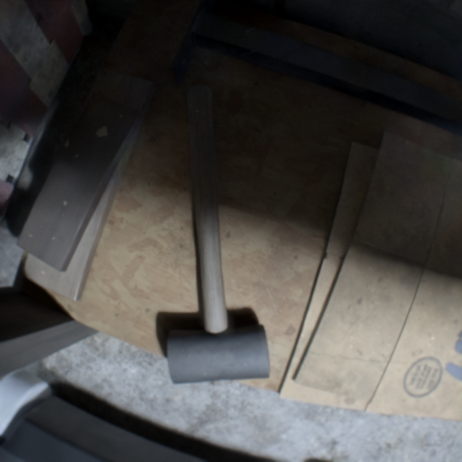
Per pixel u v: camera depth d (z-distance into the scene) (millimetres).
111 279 410
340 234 417
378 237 407
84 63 752
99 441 431
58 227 390
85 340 599
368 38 564
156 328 395
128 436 481
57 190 401
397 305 384
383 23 519
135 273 413
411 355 366
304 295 405
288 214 432
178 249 421
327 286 400
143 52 491
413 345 369
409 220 412
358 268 398
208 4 478
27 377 489
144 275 412
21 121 521
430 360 362
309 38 497
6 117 475
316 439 541
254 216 431
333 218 430
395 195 421
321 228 427
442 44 505
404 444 528
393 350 371
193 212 433
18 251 643
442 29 477
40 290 404
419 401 347
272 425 553
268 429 551
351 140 457
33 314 345
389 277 394
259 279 411
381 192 422
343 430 545
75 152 414
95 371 582
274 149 454
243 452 536
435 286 389
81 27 640
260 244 422
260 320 398
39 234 387
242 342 345
